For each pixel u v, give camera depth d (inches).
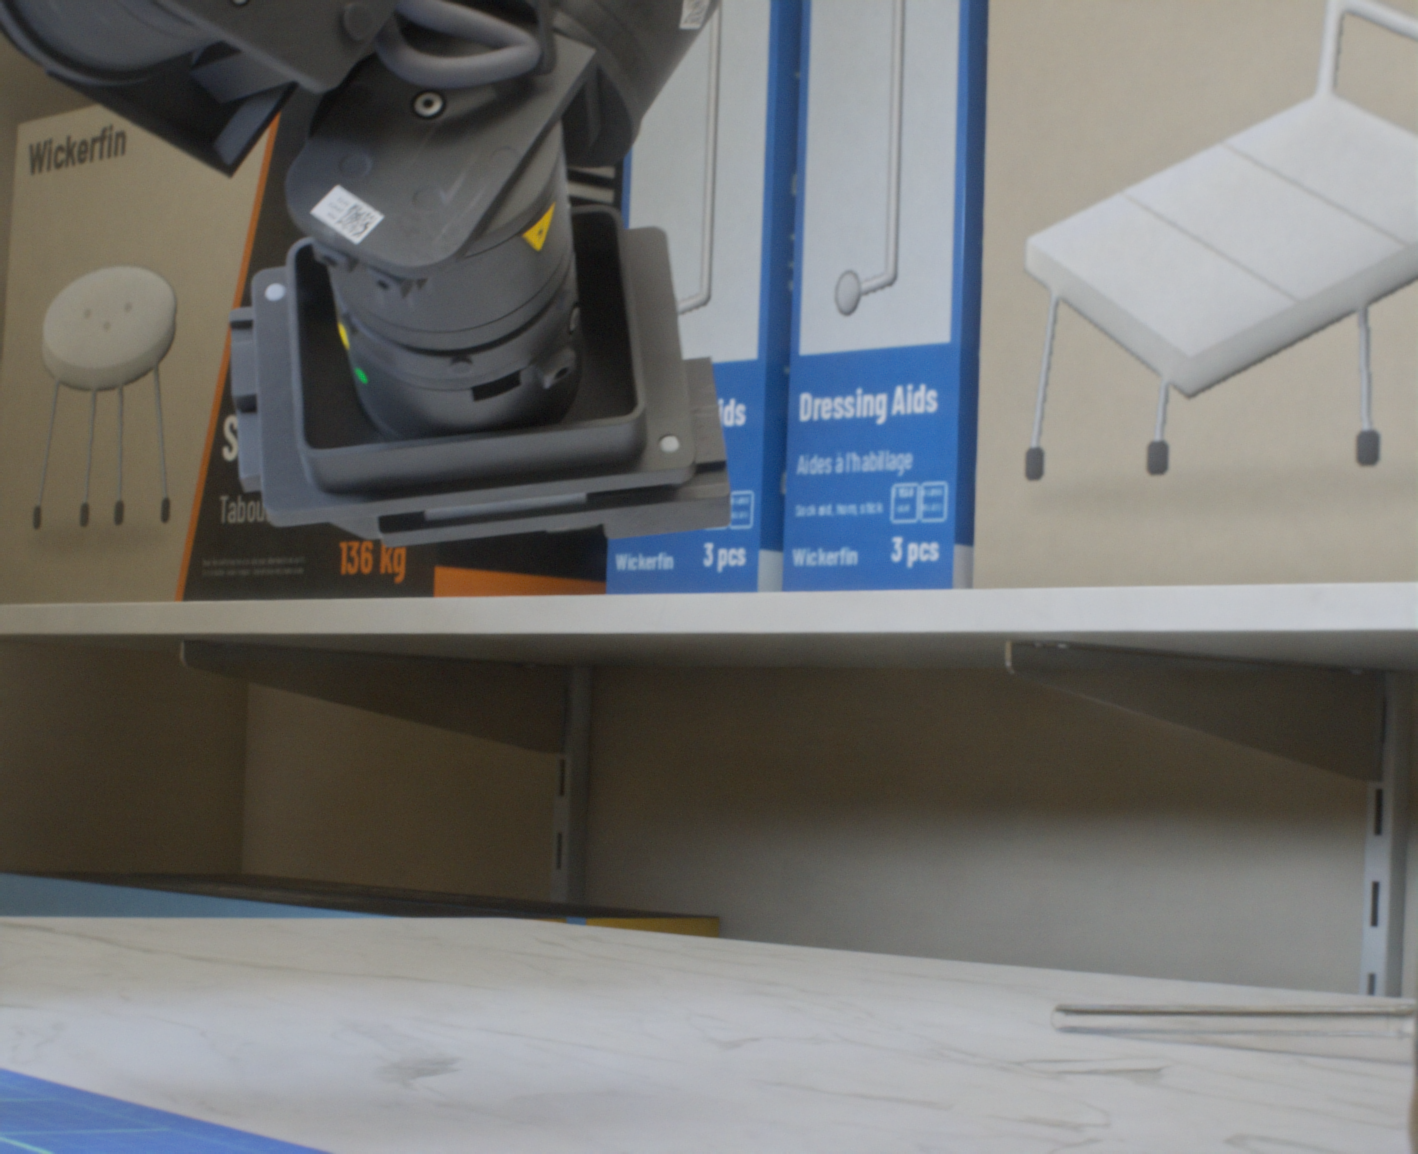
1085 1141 26.43
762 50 61.20
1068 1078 32.00
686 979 44.91
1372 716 65.54
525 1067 31.17
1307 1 51.89
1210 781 69.91
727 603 59.26
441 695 81.27
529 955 48.89
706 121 62.21
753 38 61.40
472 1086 29.14
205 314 74.11
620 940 54.01
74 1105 25.01
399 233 26.19
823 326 59.56
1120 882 71.54
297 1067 30.09
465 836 88.07
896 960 51.22
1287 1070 33.43
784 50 61.05
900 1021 38.73
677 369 30.27
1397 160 50.44
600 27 27.33
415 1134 25.23
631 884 83.13
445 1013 37.25
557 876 84.18
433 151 26.55
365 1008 37.43
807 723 78.93
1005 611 54.38
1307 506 51.35
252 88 27.02
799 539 59.66
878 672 77.33
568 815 84.04
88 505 77.14
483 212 26.27
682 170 62.62
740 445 60.94
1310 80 51.77
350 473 29.43
